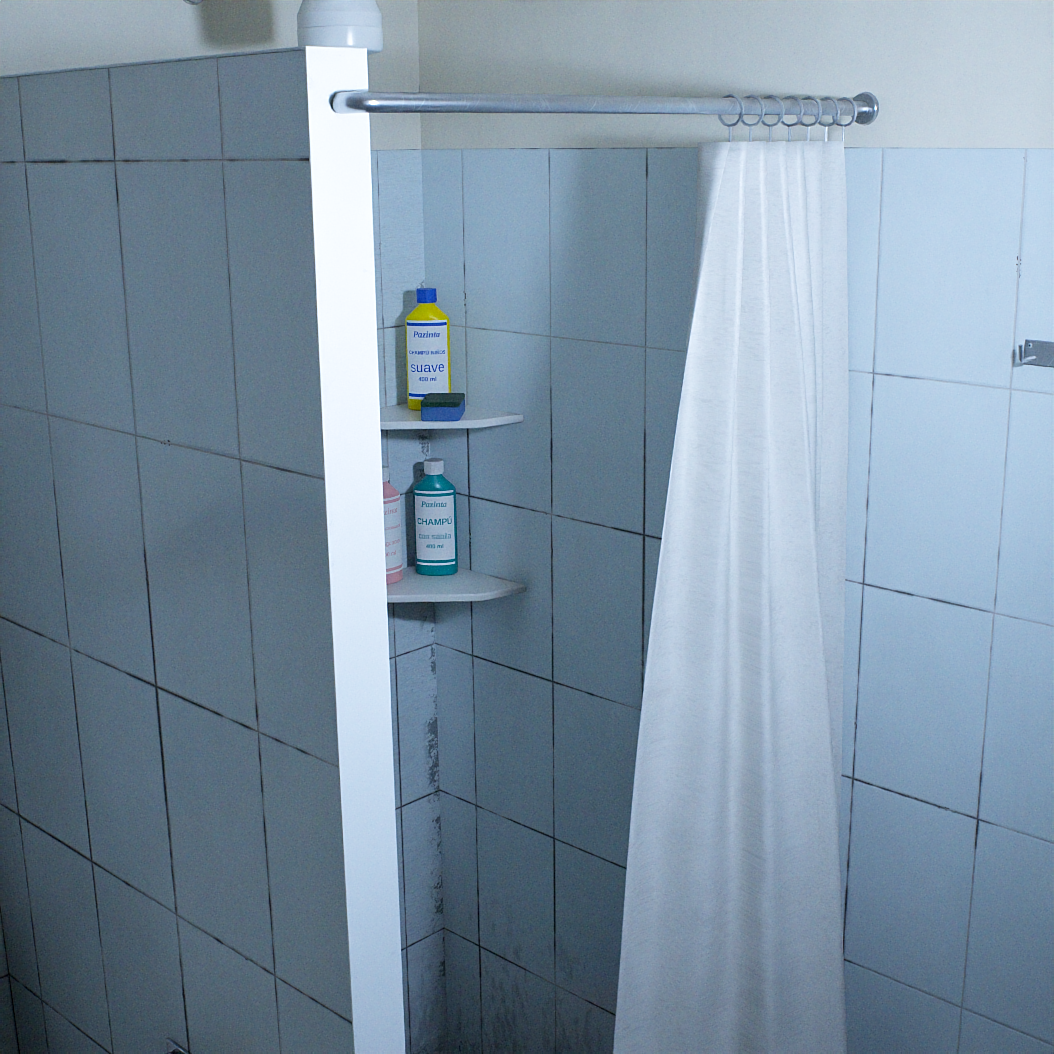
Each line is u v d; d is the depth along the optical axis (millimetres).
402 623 2685
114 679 1785
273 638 1527
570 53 2252
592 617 2457
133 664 1745
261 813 1611
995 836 2001
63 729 1910
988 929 2036
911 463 1981
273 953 1653
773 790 1949
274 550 1494
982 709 1977
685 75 2112
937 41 1834
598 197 2270
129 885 1867
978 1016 2075
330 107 1339
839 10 1921
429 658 2751
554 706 2563
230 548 1550
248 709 1587
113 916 1918
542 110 1485
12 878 2125
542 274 2384
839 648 2119
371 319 1417
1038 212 1788
